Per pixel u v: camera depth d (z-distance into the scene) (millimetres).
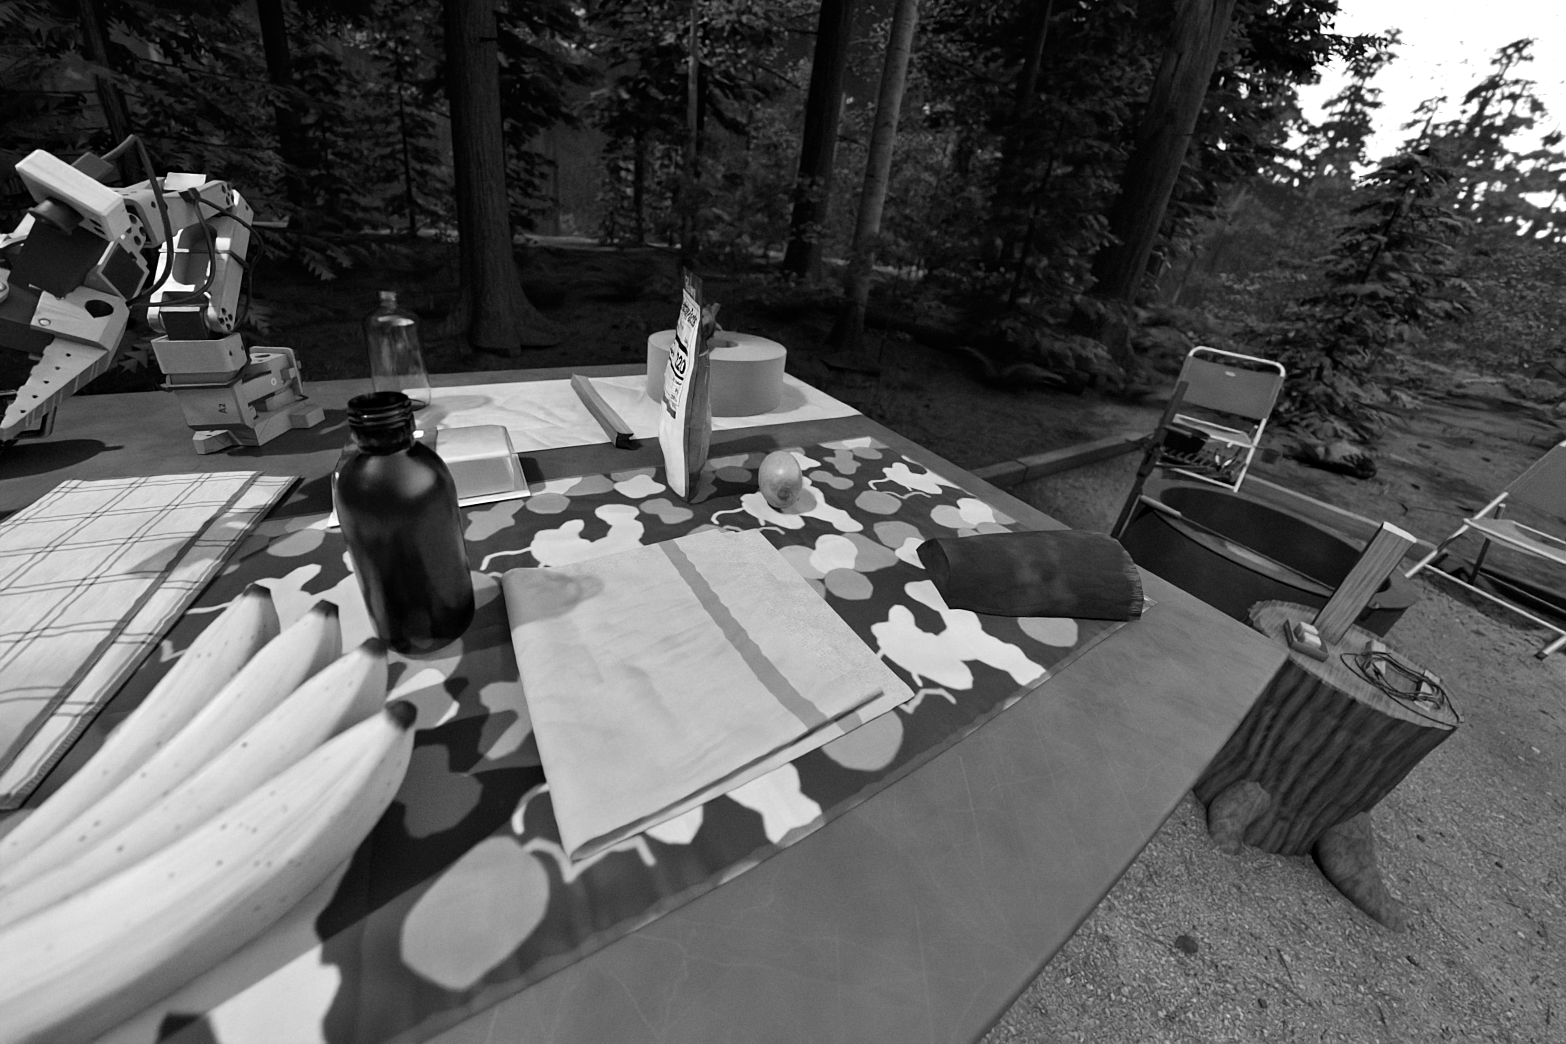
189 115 1960
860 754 232
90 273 252
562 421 573
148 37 2075
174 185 364
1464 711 1447
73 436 416
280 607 269
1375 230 3828
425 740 211
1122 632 329
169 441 429
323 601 192
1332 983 804
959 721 253
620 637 280
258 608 191
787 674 269
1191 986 800
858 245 4502
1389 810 1125
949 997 150
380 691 179
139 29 1997
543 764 204
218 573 286
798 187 3125
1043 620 334
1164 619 346
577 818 182
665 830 191
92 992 106
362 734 151
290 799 139
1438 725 836
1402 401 3592
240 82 1925
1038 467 2881
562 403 627
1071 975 813
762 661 275
